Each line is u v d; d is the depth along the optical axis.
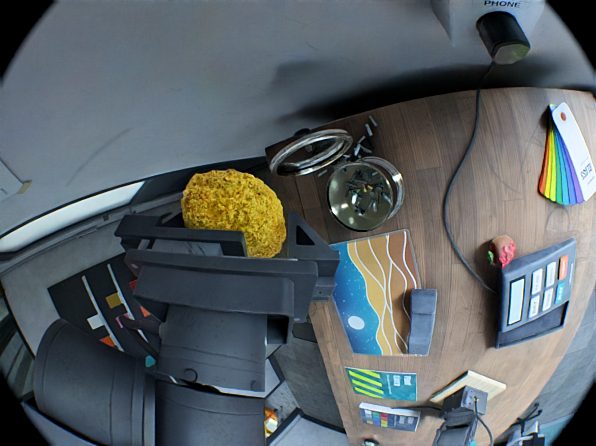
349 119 0.339
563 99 0.089
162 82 0.155
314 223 0.447
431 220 0.312
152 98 0.175
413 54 0.198
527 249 0.212
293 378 2.590
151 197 1.101
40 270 0.722
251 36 0.136
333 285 0.144
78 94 0.088
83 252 1.102
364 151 0.344
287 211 0.478
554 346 0.158
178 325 0.082
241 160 0.957
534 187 0.185
